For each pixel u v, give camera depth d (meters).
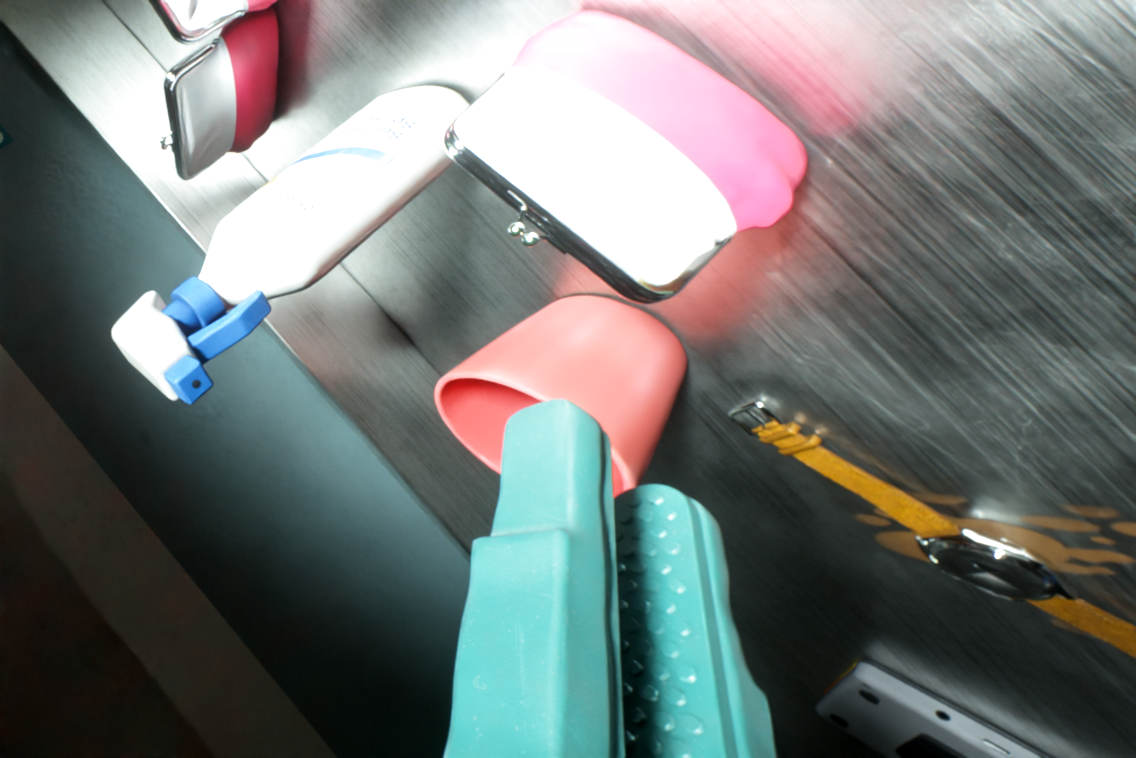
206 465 0.473
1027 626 0.253
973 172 0.179
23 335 0.479
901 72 0.178
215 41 0.358
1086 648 0.241
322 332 0.492
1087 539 0.216
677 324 0.292
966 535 0.242
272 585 0.458
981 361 0.207
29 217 0.504
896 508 0.260
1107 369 0.184
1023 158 0.170
